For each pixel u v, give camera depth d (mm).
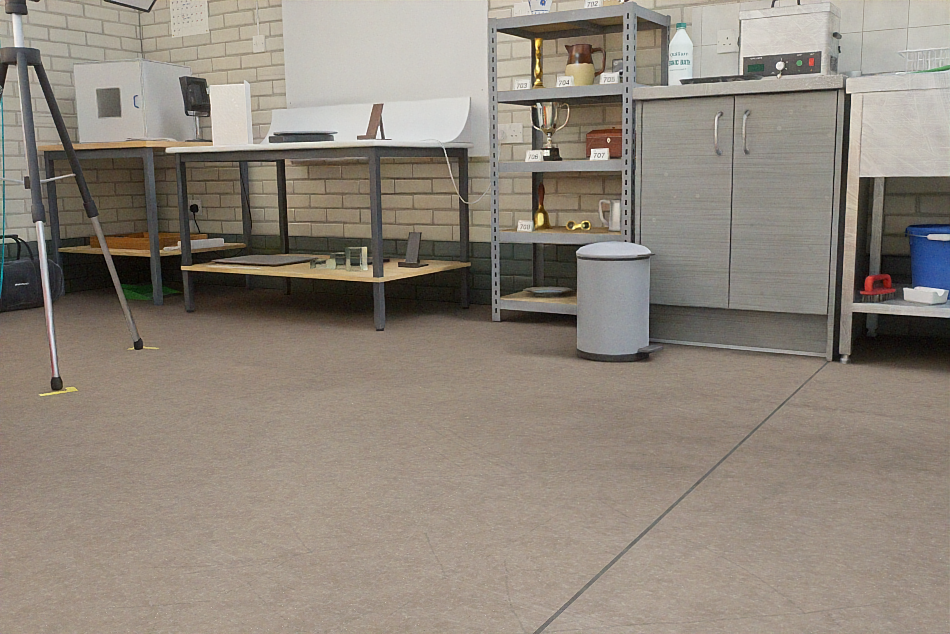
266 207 4996
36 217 2776
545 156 3788
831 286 2941
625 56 3379
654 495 1785
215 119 4383
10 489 1878
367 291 4703
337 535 1613
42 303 4495
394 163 4501
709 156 3088
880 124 2767
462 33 4176
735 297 3111
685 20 3646
